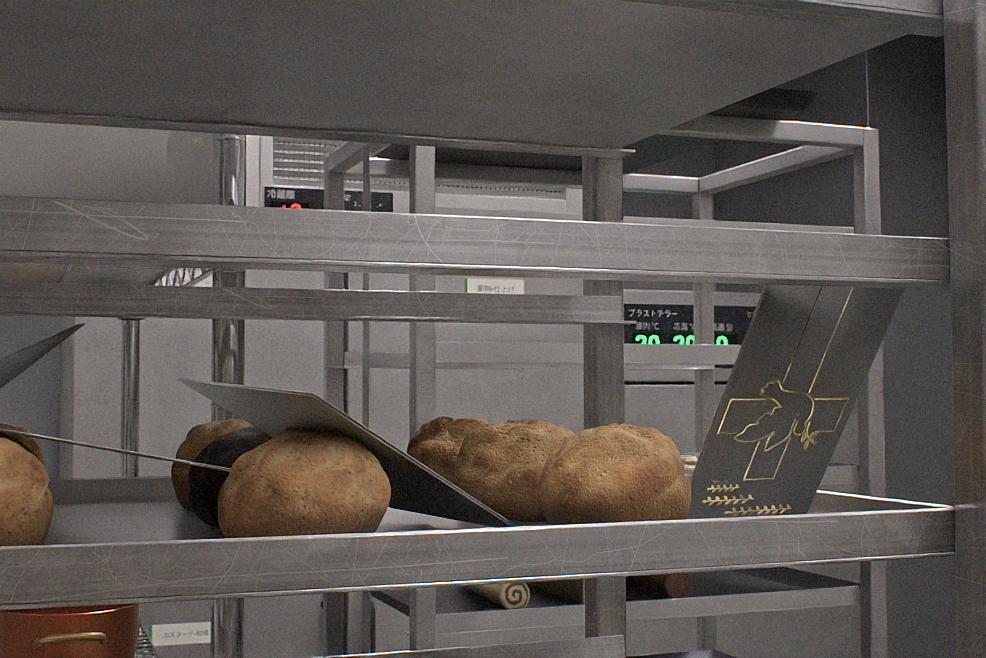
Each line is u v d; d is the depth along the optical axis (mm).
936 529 610
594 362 994
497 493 725
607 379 995
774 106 1581
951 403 3553
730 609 1620
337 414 569
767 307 626
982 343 596
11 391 3493
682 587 1707
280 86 772
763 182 3989
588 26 647
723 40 673
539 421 752
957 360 611
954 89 616
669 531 561
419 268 530
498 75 748
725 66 727
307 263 513
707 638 2067
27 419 3504
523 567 538
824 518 589
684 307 3305
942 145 3585
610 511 616
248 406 612
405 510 724
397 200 3060
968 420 604
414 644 1456
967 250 606
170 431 2855
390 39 670
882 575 1671
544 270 547
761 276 583
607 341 996
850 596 1682
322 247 515
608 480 617
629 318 3250
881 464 1678
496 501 727
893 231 3514
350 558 513
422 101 814
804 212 3780
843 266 599
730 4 603
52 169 1001
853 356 670
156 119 860
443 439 832
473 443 742
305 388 2963
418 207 1479
